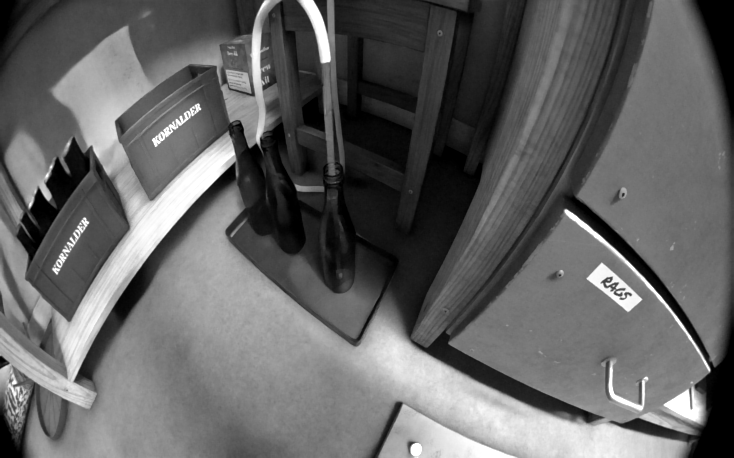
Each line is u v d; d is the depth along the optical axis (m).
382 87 0.670
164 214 0.399
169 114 0.393
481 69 0.525
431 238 0.512
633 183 0.057
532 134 0.109
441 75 0.277
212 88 0.473
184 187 0.446
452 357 0.363
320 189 0.592
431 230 0.525
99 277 0.288
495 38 0.449
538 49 0.095
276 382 0.335
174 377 0.305
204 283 0.428
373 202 0.570
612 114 0.055
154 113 0.355
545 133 0.103
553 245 0.114
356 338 0.383
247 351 0.360
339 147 0.483
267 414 0.302
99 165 0.330
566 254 0.110
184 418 0.267
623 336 0.092
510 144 0.134
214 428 0.271
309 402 0.321
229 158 0.503
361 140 0.721
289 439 0.283
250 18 0.737
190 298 0.404
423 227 0.529
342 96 0.841
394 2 0.251
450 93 0.551
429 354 0.369
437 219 0.544
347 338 0.365
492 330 0.202
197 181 0.457
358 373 0.352
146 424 0.233
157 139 0.386
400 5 0.250
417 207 0.462
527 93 0.111
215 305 0.403
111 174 0.485
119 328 0.326
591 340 0.122
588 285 0.106
